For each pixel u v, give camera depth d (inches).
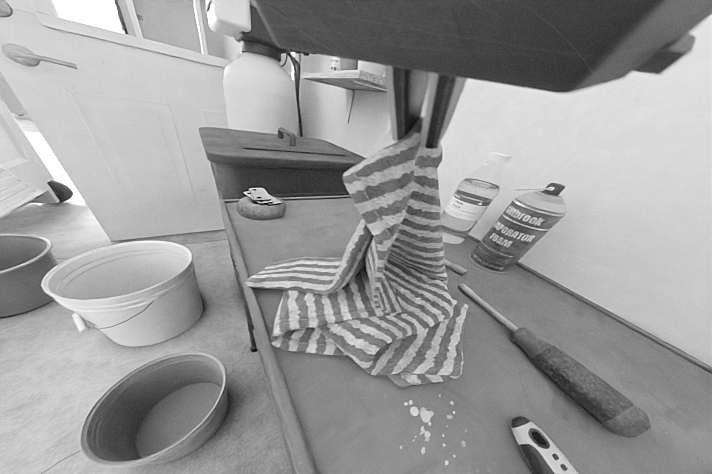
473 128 17.28
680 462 6.66
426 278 11.18
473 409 6.97
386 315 8.63
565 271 14.24
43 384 24.82
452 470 5.63
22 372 25.43
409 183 4.98
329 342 7.84
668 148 10.28
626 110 11.07
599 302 13.19
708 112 9.33
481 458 5.94
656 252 11.12
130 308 24.46
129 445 21.01
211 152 17.85
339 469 5.30
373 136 27.18
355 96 28.62
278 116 32.98
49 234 45.41
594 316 12.11
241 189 20.56
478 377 7.92
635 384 8.78
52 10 26.68
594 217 12.70
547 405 7.47
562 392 7.96
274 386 6.42
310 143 28.42
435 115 3.84
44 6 26.27
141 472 20.57
